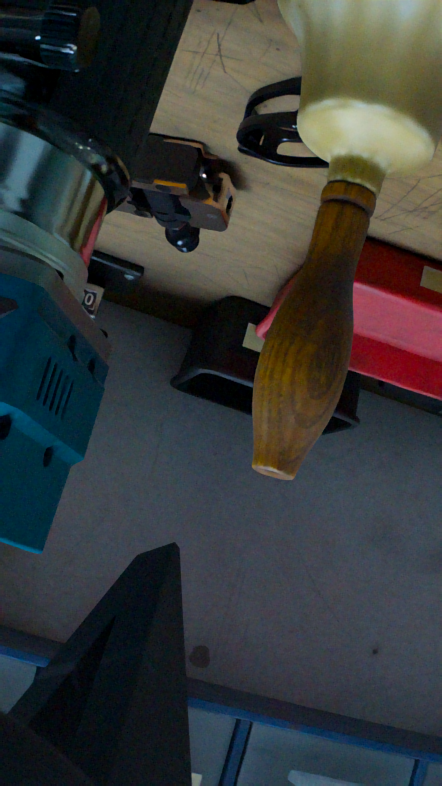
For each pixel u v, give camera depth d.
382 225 0.489
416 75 0.287
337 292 0.287
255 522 0.767
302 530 0.777
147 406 0.757
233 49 0.370
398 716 0.777
